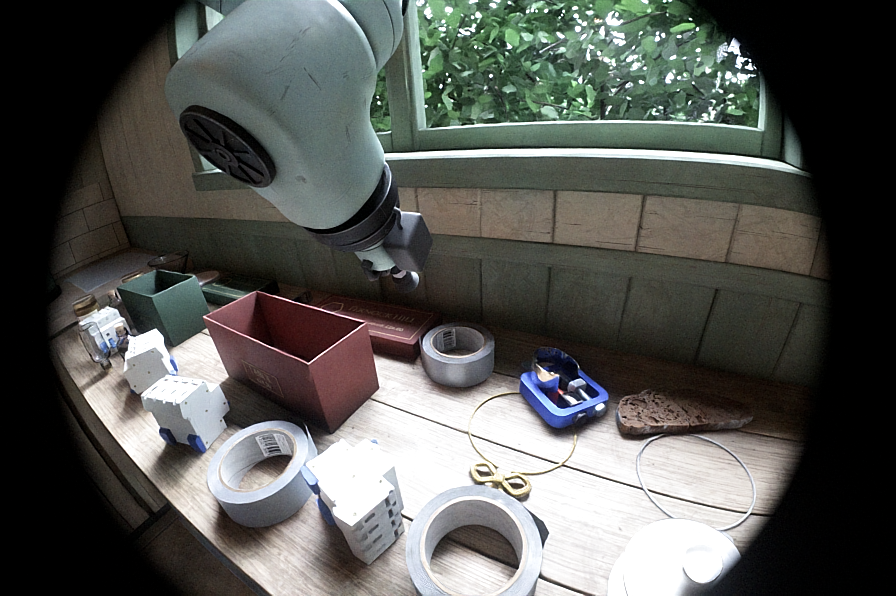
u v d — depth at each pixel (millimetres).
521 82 1205
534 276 558
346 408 447
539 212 510
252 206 822
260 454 394
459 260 613
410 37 549
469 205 556
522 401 461
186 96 125
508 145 559
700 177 377
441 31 1209
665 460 357
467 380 489
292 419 459
